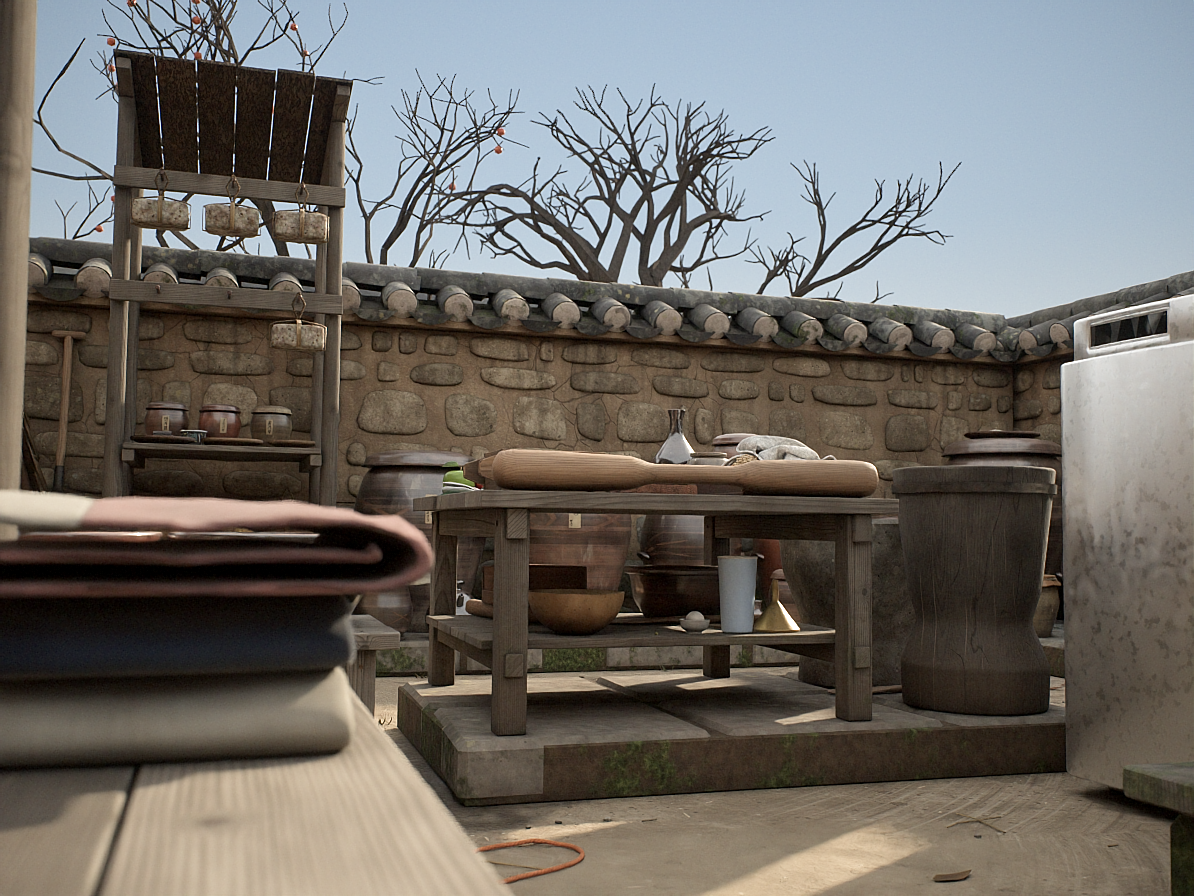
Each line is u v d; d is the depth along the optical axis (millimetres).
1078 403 2418
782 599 4639
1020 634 2703
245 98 4309
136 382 4679
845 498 2538
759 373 5629
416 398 5107
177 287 4164
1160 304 2263
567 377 5335
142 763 647
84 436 4692
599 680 3227
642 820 2126
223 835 496
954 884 1790
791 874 1828
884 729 2524
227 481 4852
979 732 2580
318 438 4858
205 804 550
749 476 2491
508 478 2326
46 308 4694
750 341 5496
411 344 5112
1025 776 2589
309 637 665
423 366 5125
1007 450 5303
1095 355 2419
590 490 2402
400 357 5110
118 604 662
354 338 5043
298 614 674
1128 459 2282
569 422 5326
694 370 5527
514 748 2265
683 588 2922
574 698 2833
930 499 2724
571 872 1823
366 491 4561
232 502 718
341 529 877
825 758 2463
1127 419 2288
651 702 2866
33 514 608
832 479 2535
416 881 435
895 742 2516
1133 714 2250
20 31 1047
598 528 4667
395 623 4147
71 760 620
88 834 496
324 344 4358
